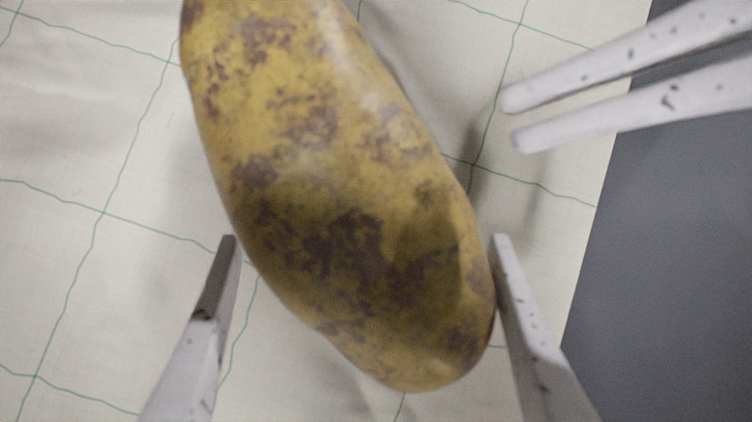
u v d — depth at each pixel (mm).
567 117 89
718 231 200
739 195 202
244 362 184
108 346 182
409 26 205
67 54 196
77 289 184
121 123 194
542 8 209
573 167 200
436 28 205
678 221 200
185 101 196
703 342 193
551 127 90
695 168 203
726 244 199
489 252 125
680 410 189
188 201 191
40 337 181
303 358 185
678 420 189
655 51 82
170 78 197
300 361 185
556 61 206
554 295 192
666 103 82
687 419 189
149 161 192
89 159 191
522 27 207
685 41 80
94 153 192
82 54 197
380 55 203
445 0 207
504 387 187
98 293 184
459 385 186
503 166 199
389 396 184
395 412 184
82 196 189
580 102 204
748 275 198
